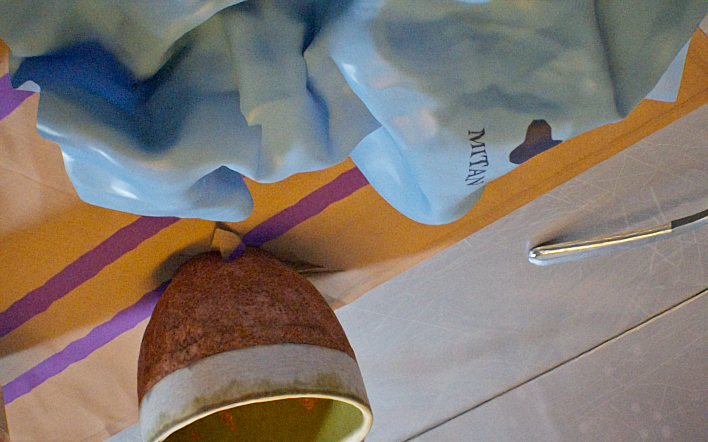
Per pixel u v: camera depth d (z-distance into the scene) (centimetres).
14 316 50.6
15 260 47.0
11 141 40.7
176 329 46.3
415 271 55.2
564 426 67.1
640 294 63.0
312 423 51.5
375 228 51.0
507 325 62.4
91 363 55.7
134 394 59.5
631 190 53.3
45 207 44.4
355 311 57.2
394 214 50.4
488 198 51.0
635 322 66.0
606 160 50.7
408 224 51.3
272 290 47.1
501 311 60.8
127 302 51.7
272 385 44.2
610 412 65.7
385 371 63.8
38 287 49.1
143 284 50.7
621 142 49.5
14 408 58.0
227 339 45.2
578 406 66.9
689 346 64.0
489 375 67.5
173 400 44.9
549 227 54.5
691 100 48.0
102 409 60.2
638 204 54.6
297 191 47.3
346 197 48.5
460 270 56.1
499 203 51.5
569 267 58.4
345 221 50.0
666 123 49.1
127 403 60.2
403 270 54.7
